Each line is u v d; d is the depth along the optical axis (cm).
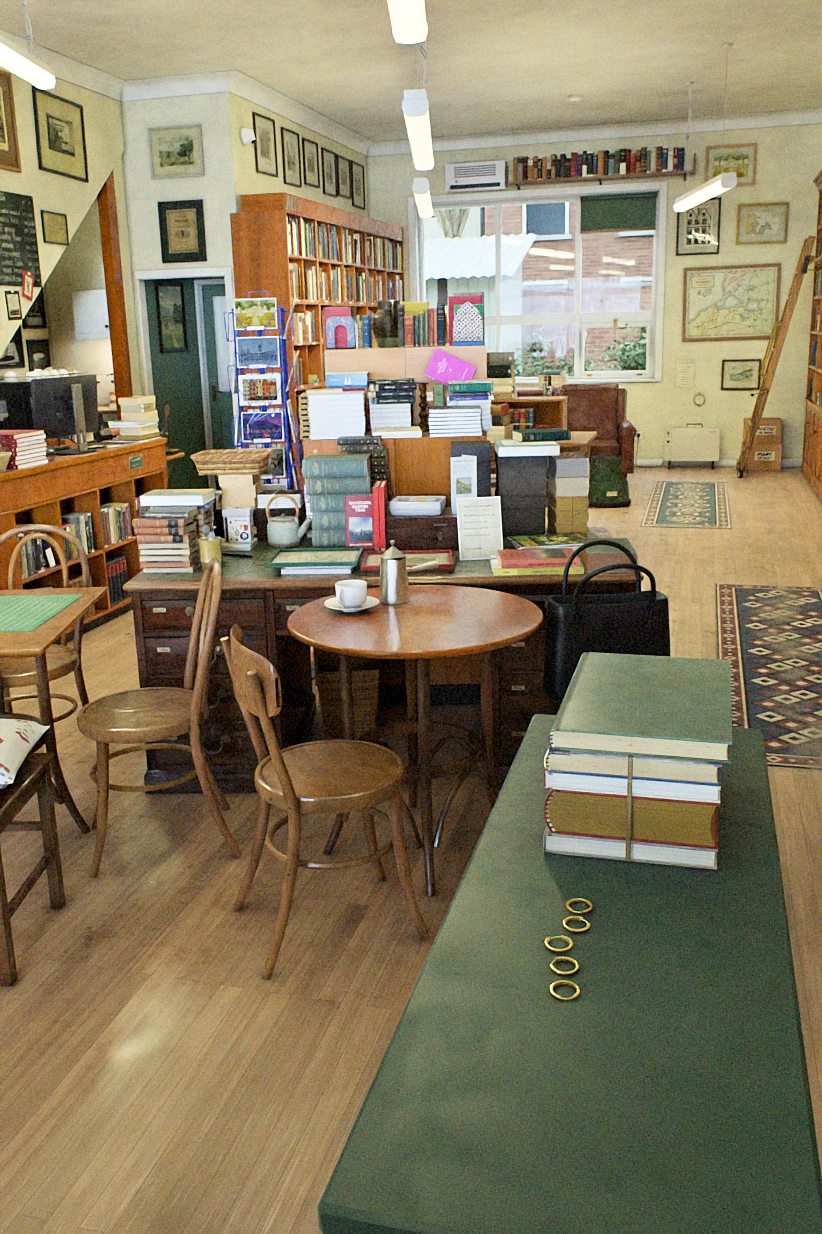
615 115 1071.4
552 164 1132.2
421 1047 74.4
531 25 738.0
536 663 366.3
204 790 328.8
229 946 286.5
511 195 1168.8
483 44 784.4
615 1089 69.8
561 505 415.5
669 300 1153.5
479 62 838.1
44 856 300.1
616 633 323.4
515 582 356.5
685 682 110.1
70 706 475.7
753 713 442.1
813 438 1022.4
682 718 100.2
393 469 439.2
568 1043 74.4
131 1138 219.1
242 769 380.3
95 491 593.0
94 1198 204.2
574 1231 59.0
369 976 271.5
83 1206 202.4
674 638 550.5
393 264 1153.0
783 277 1118.5
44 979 274.2
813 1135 65.7
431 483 439.9
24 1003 264.6
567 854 100.6
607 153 1115.8
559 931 88.1
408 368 480.4
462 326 479.2
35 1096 232.1
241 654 263.0
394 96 952.9
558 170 1132.0
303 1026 252.7
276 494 426.8
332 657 460.1
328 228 950.7
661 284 1150.3
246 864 330.3
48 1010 261.5
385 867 326.0
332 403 436.2
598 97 982.6
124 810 370.2
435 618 314.3
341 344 484.8
